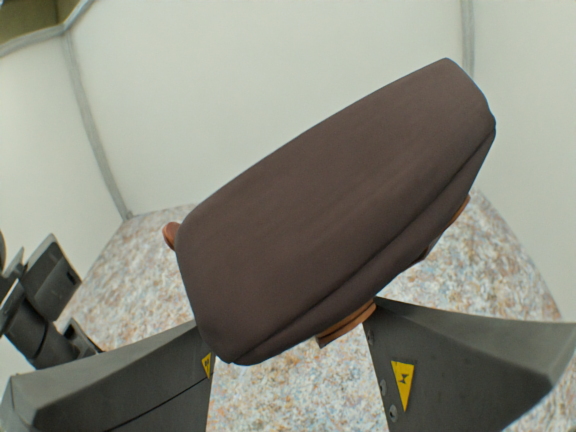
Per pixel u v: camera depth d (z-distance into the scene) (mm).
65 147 512
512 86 275
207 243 55
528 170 275
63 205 510
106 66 514
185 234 59
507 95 302
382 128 60
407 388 51
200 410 69
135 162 705
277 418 254
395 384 60
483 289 294
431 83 65
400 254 55
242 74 544
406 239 55
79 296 507
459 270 344
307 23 464
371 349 87
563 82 112
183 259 59
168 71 540
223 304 50
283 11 452
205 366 82
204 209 58
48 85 390
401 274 383
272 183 59
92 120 615
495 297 271
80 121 575
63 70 446
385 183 54
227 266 53
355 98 551
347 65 508
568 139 134
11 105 241
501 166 377
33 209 376
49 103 410
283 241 54
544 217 231
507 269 294
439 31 407
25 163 336
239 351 50
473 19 335
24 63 254
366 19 438
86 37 444
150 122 624
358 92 541
